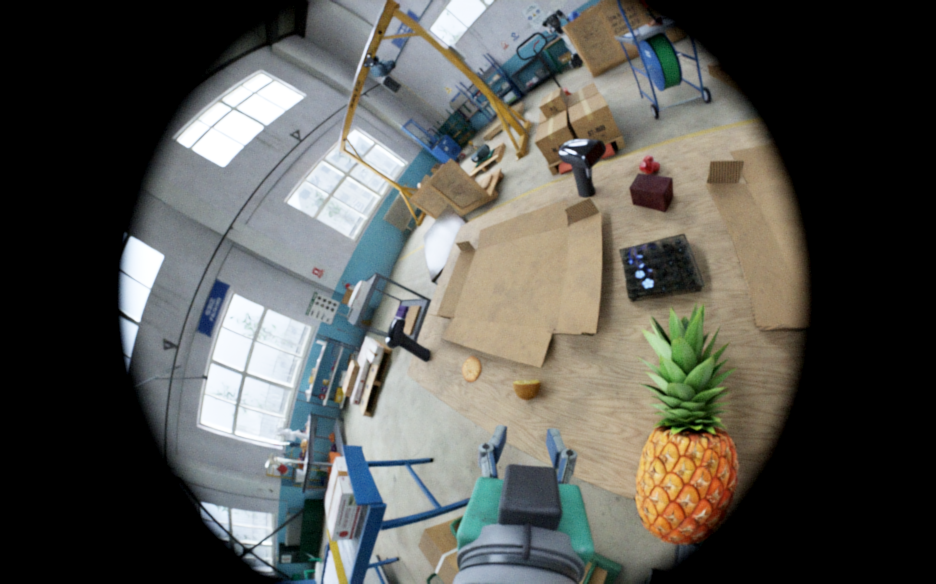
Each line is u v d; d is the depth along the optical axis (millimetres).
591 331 286
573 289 353
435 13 2351
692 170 214
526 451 285
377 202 5068
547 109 1437
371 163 4890
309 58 2696
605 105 939
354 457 848
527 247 509
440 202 2740
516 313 446
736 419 90
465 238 823
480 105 4875
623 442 188
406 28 2772
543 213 492
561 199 485
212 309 2278
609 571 259
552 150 1507
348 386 2854
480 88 1978
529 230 524
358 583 359
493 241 638
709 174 165
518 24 2391
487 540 52
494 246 628
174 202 1391
